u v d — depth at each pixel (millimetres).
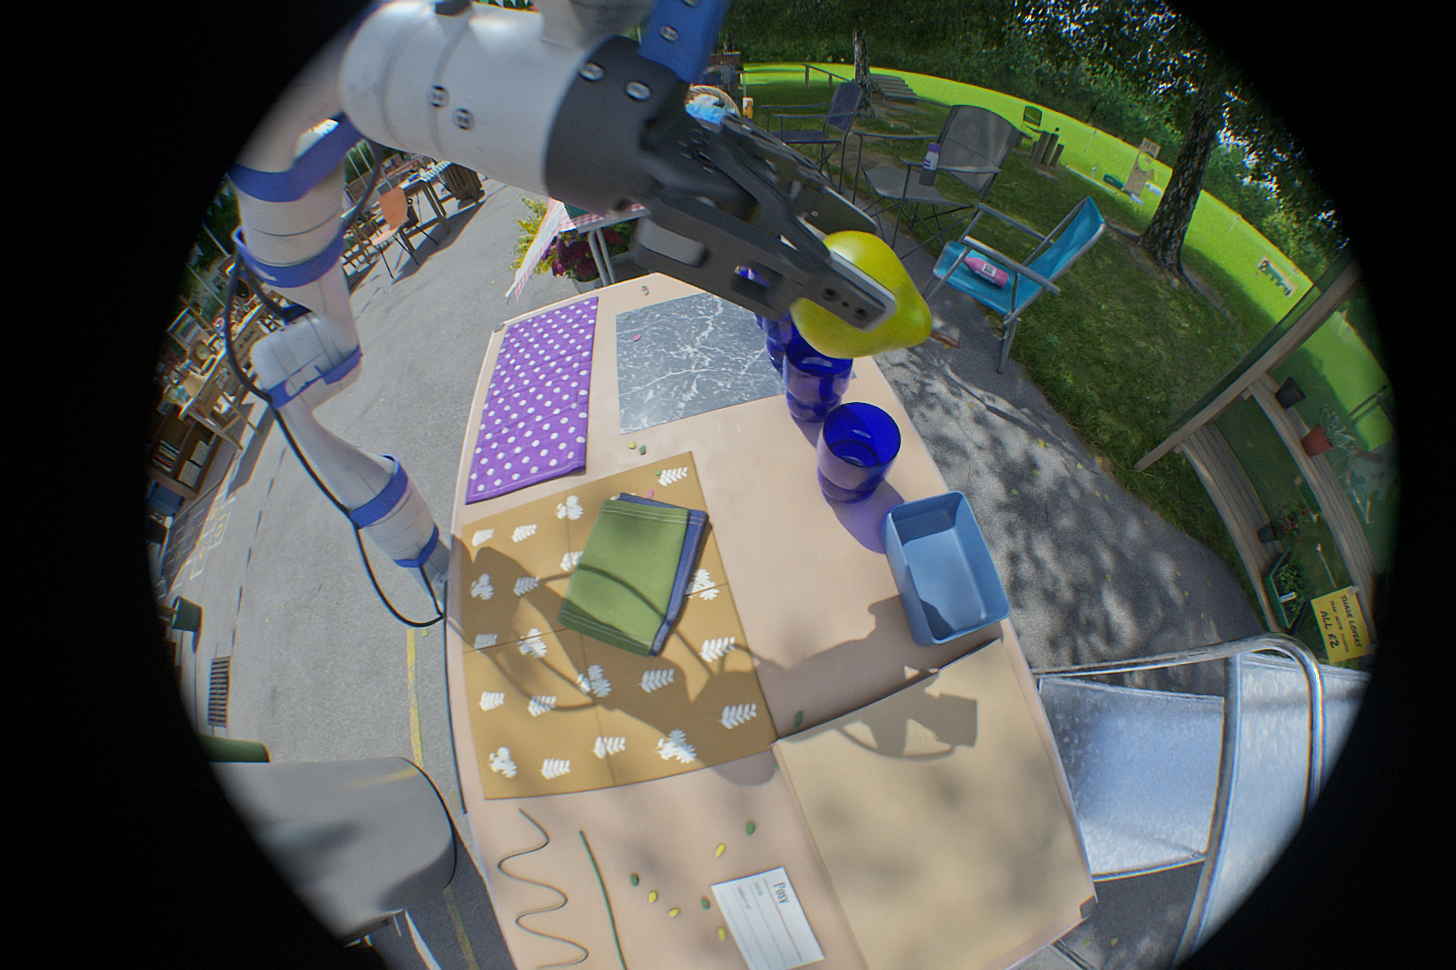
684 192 102
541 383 535
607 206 112
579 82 70
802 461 464
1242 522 804
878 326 163
